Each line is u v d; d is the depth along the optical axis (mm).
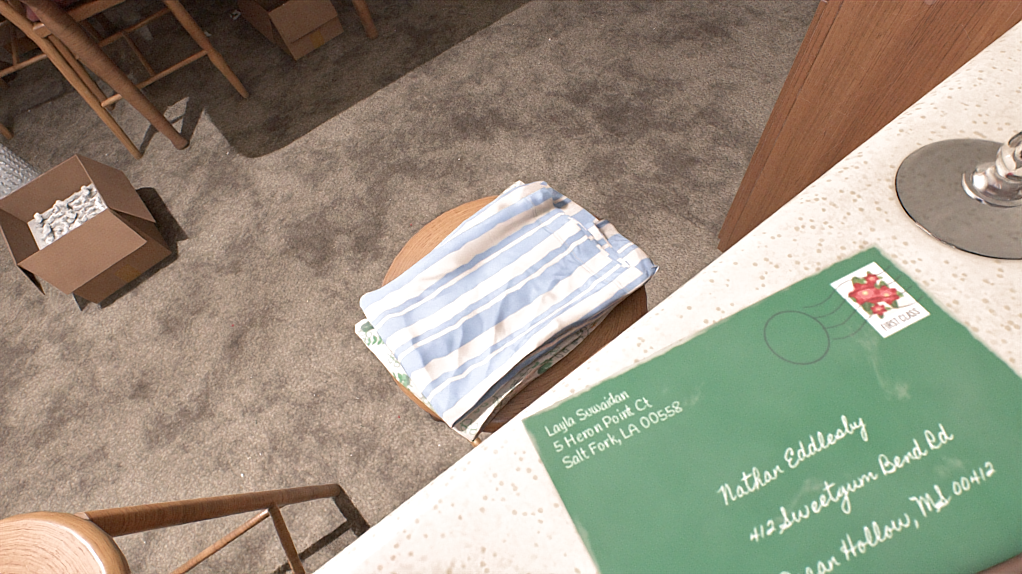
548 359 512
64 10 1324
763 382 202
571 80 1620
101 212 1303
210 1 2173
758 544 176
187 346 1346
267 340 1319
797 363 203
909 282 214
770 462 188
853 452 185
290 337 1314
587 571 181
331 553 1051
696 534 180
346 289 1360
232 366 1297
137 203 1432
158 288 1454
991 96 254
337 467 1135
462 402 491
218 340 1341
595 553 183
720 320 218
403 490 1091
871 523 174
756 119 1437
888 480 180
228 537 923
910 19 578
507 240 585
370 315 564
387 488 1098
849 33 640
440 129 1597
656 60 1609
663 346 217
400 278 578
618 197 1375
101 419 1278
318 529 1077
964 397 189
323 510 1094
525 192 612
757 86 1496
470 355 526
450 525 195
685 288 232
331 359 1267
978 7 524
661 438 197
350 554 197
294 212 1518
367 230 1445
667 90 1540
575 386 215
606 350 224
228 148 1701
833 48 668
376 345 556
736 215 1042
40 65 2119
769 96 1471
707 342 214
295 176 1591
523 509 194
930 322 204
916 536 171
